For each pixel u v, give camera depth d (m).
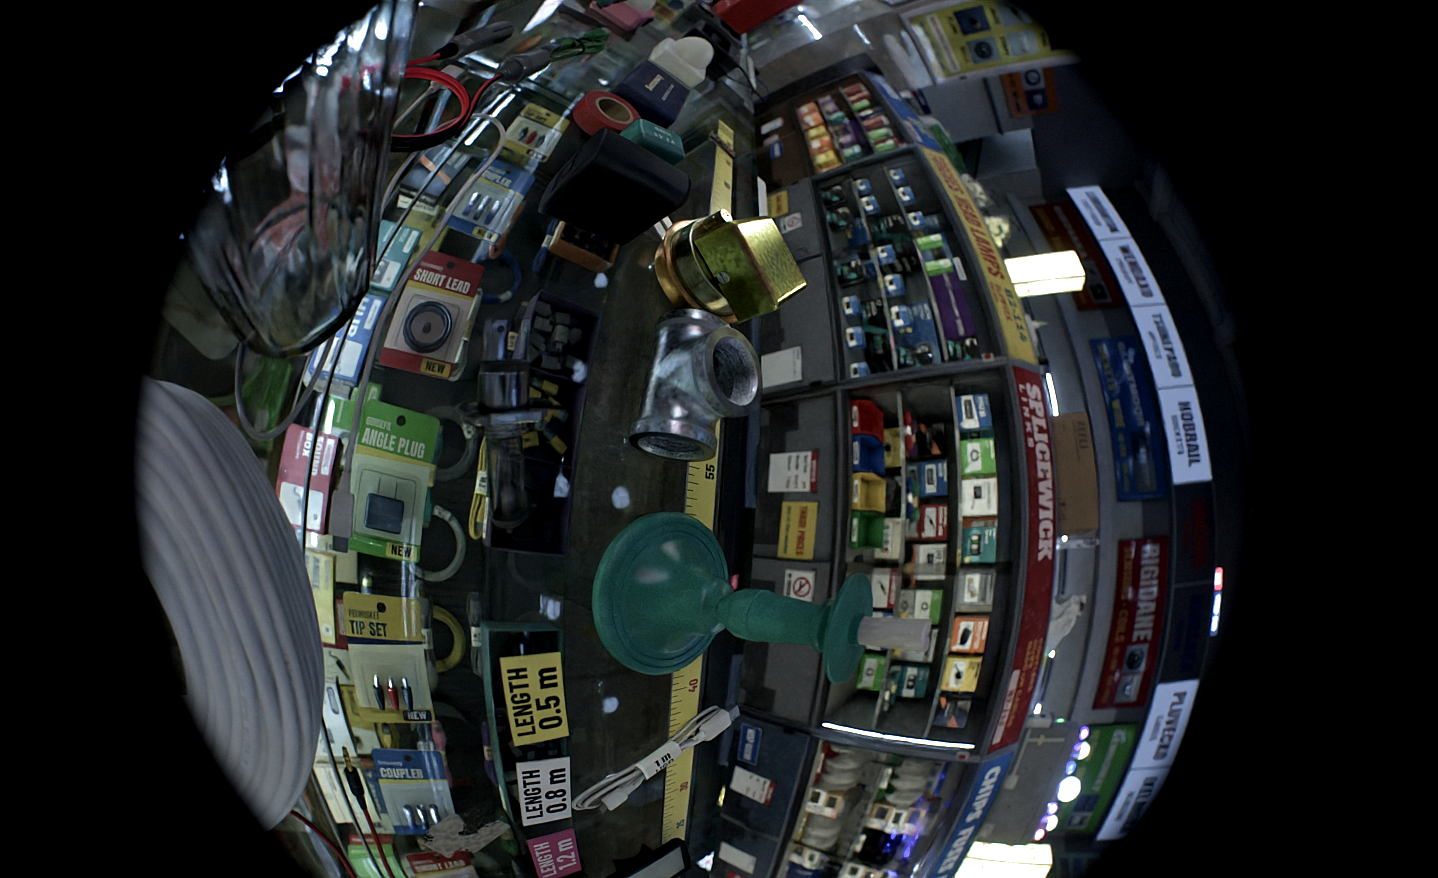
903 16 0.841
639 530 0.208
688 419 0.192
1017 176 4.825
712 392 0.179
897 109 1.198
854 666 0.147
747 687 1.369
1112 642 3.323
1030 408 0.856
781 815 1.048
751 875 0.995
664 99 0.221
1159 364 3.042
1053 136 3.049
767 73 1.769
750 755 1.240
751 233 0.203
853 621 0.140
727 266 0.214
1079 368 4.650
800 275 0.242
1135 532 3.490
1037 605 0.746
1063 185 4.154
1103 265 3.928
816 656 1.209
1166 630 2.309
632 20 0.198
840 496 1.277
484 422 0.126
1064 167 3.635
